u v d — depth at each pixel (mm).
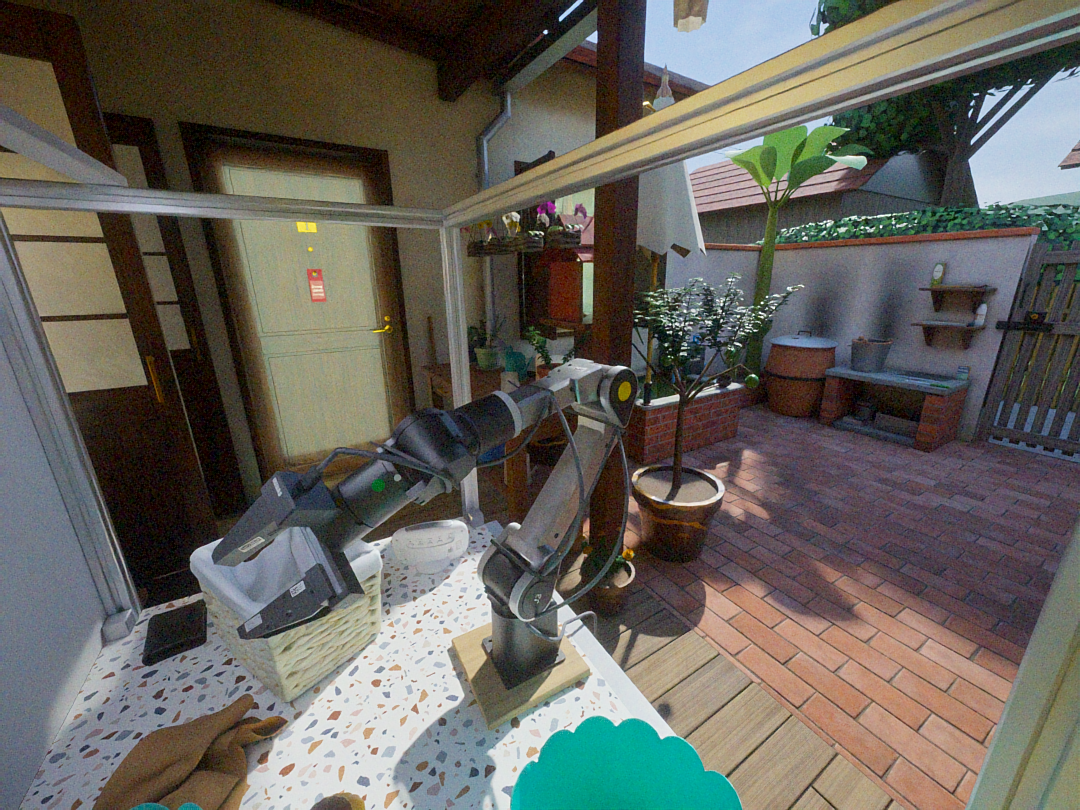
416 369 3023
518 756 483
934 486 2822
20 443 537
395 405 3164
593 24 2049
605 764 411
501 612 552
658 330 1760
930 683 1474
